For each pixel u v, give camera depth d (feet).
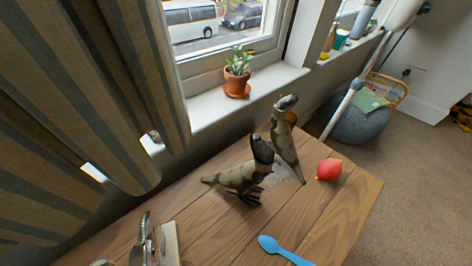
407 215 3.272
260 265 1.323
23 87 0.440
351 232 1.519
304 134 2.331
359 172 1.957
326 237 1.480
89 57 0.502
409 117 5.396
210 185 1.749
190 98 2.090
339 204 1.687
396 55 5.090
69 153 0.991
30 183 0.605
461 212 3.371
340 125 3.986
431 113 5.076
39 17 0.383
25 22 0.371
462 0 3.865
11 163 0.545
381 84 4.513
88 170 1.361
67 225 0.783
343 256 1.392
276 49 2.760
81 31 0.745
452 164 4.190
